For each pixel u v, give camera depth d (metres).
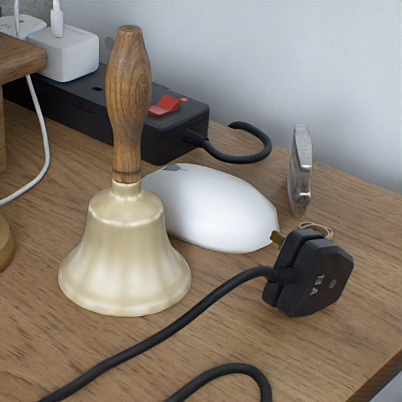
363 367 0.516
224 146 0.735
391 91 0.756
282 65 0.818
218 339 0.533
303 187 0.631
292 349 0.527
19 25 0.714
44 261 0.594
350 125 0.795
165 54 0.906
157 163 0.704
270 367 0.514
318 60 0.791
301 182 0.629
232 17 0.834
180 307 0.557
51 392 0.492
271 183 0.687
